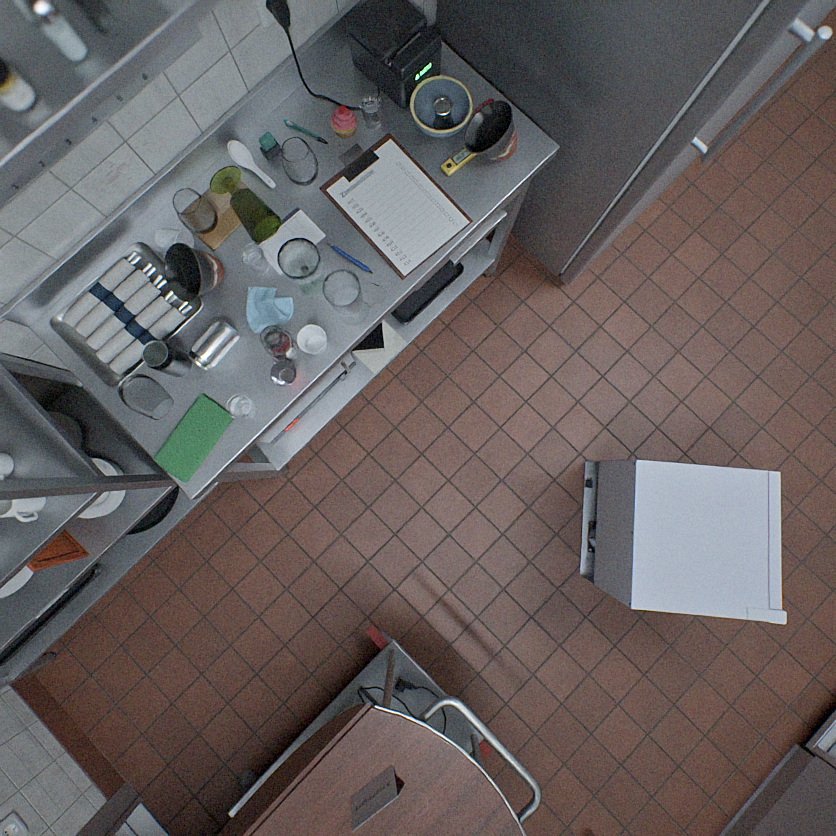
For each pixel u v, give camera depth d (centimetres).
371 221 123.0
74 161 100.7
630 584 150.2
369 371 186.2
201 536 198.9
